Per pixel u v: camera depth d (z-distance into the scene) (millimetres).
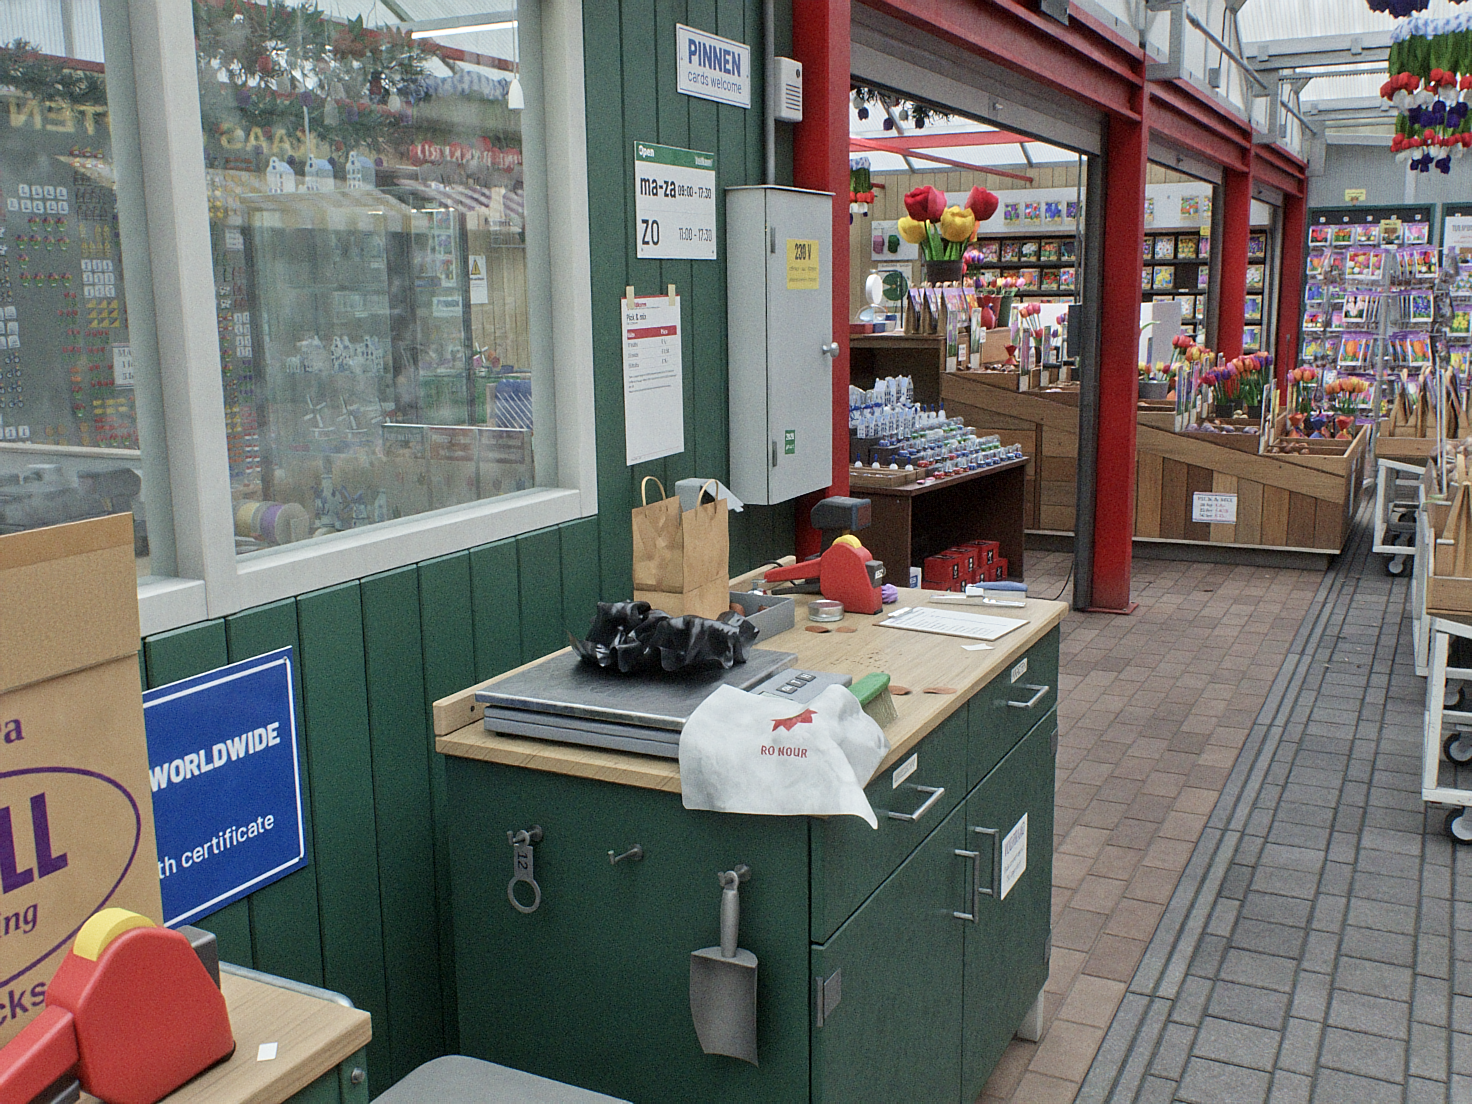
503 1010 1930
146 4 1595
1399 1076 2611
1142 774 4220
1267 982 2966
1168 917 3272
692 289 2729
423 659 2090
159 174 1630
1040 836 2604
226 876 1766
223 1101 968
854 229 13443
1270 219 11759
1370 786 4112
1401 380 7798
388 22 6908
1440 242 11165
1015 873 2460
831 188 3089
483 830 1890
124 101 1635
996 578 6266
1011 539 6337
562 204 2352
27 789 1013
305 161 7402
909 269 13258
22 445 3237
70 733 1043
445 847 2165
